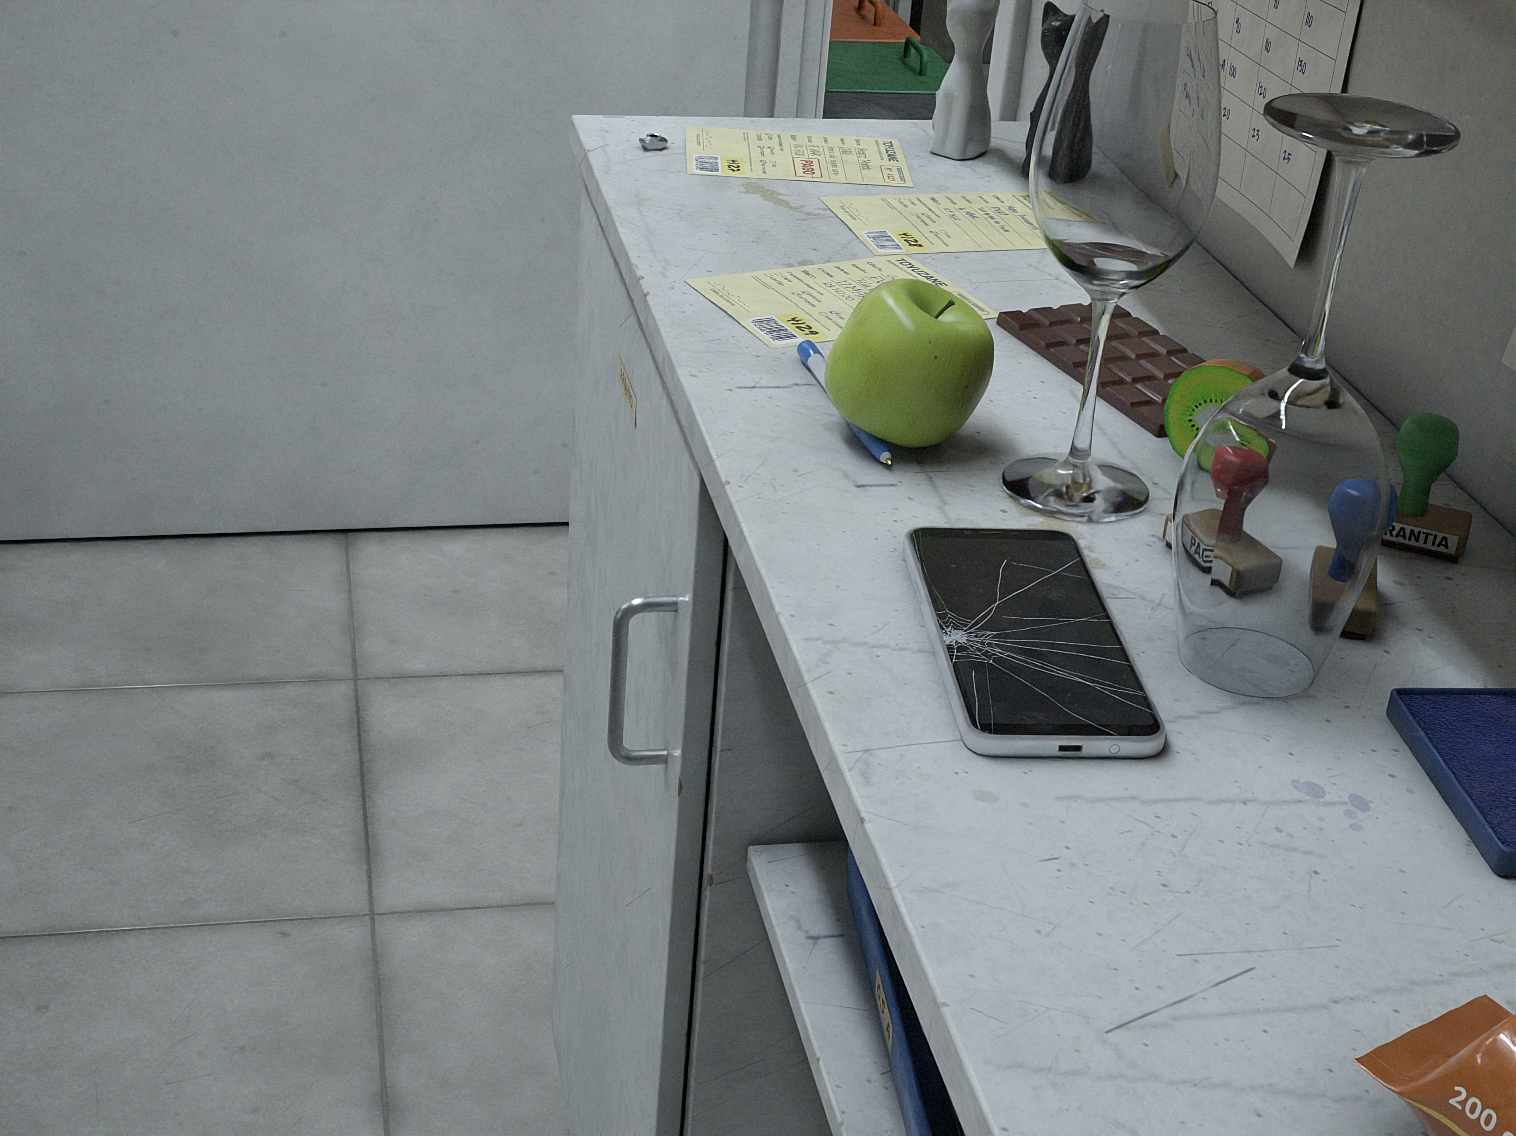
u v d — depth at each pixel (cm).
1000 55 166.8
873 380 99.9
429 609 267.0
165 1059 192.4
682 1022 126.6
